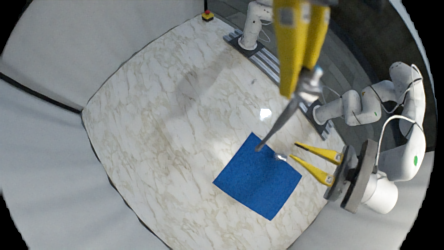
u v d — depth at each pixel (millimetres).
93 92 686
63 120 474
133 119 673
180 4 668
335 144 672
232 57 767
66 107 513
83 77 539
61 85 419
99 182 511
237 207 595
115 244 301
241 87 725
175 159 638
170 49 773
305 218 572
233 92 717
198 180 620
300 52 89
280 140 670
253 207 591
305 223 564
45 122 305
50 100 369
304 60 125
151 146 647
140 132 659
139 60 754
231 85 726
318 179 189
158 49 773
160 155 639
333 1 55
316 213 576
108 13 393
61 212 183
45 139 278
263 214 582
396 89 139
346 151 176
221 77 734
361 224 243
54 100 405
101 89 708
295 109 158
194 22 835
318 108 642
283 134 677
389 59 1218
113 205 478
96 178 501
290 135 677
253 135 668
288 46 91
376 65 1846
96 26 394
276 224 570
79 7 231
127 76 728
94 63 554
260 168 635
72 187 317
